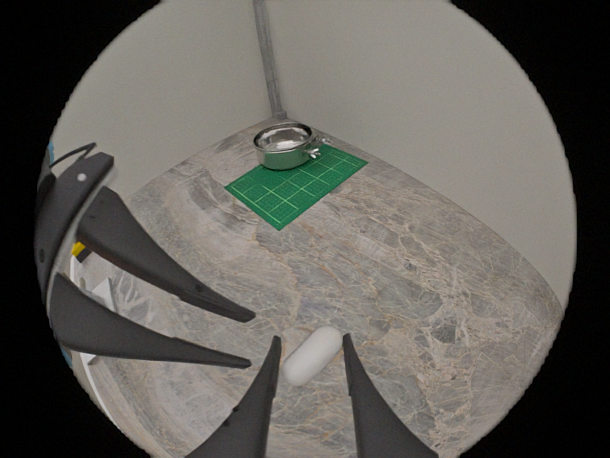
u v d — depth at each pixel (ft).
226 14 1.558
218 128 2.433
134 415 0.764
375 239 1.455
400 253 1.370
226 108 2.345
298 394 0.934
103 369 0.940
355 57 1.487
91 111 1.269
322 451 0.726
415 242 1.406
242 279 1.366
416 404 0.817
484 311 1.041
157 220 1.792
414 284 1.230
